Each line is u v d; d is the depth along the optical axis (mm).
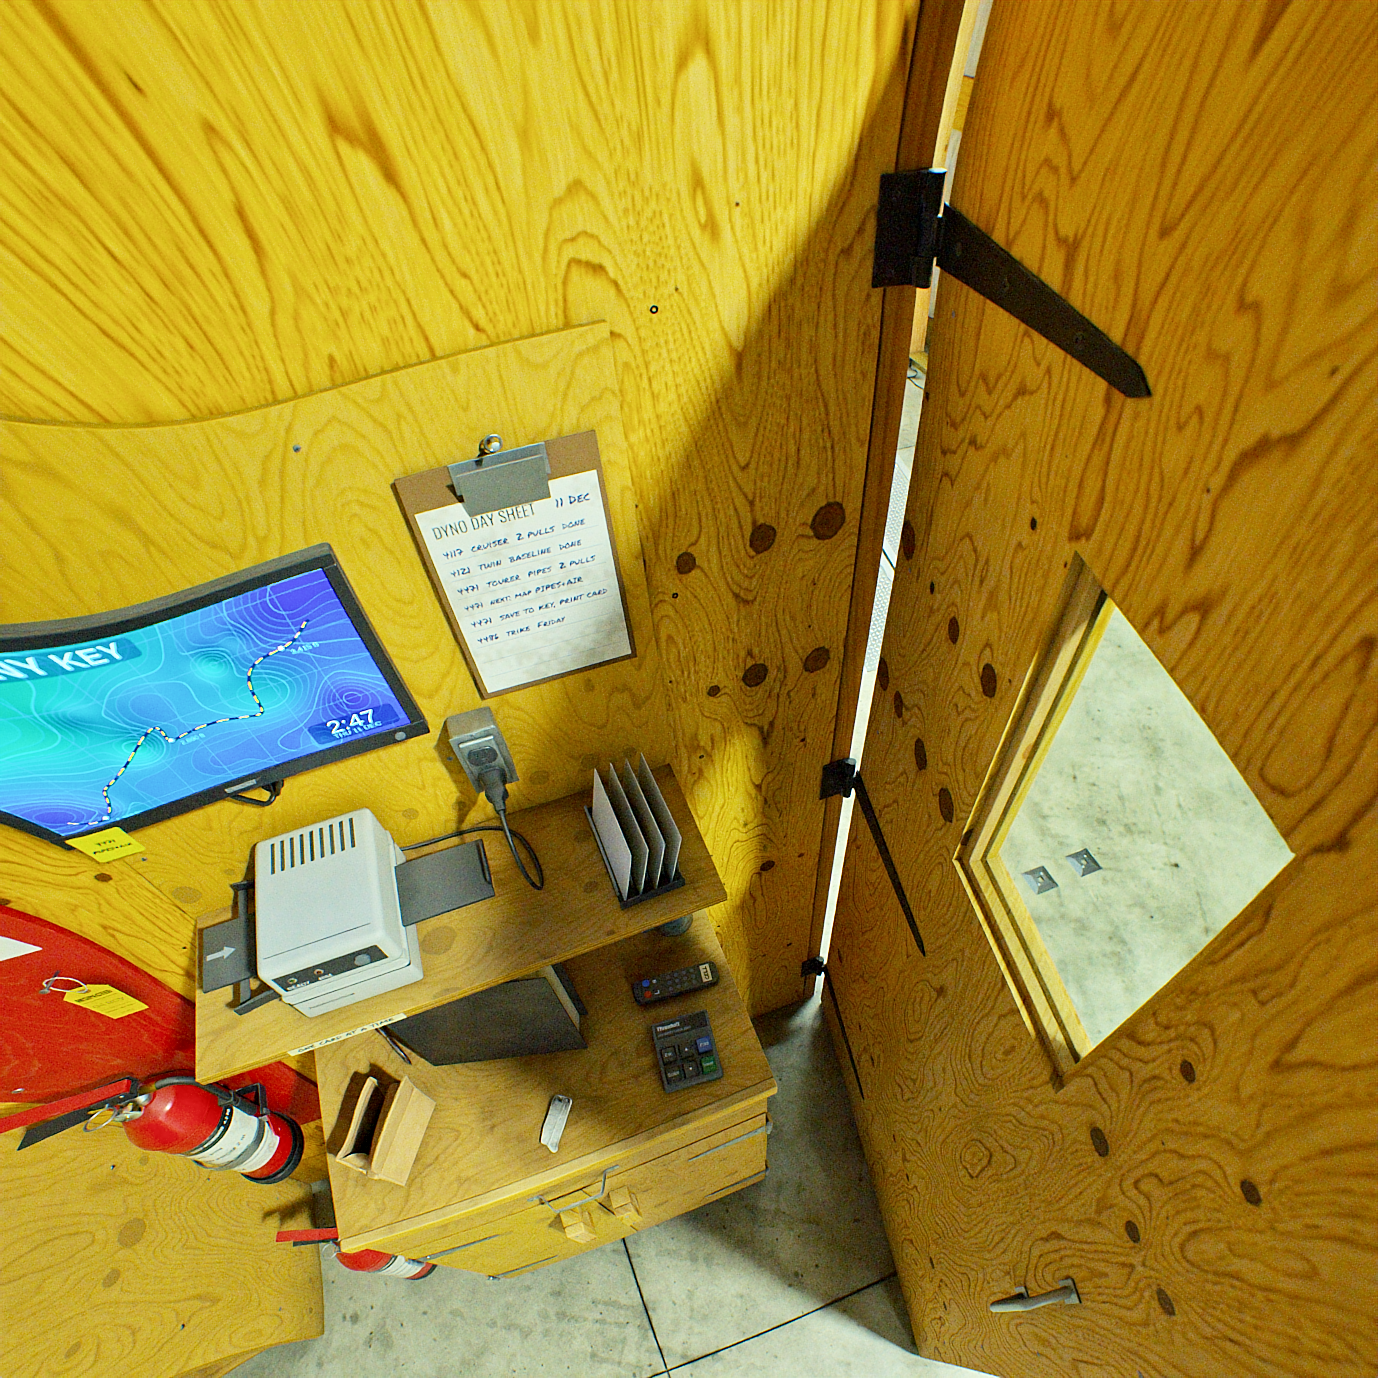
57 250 487
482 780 894
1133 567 500
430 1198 1073
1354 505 324
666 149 532
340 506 643
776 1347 1678
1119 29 440
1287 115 354
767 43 519
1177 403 416
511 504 695
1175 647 474
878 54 547
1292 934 408
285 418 565
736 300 647
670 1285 1769
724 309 650
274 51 460
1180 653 470
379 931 802
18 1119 1038
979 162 563
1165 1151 570
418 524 677
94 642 558
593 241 564
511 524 713
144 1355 1286
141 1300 1286
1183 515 438
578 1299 1749
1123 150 429
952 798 900
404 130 482
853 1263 1789
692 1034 1194
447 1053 1152
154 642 579
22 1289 1159
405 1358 1661
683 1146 1261
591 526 748
